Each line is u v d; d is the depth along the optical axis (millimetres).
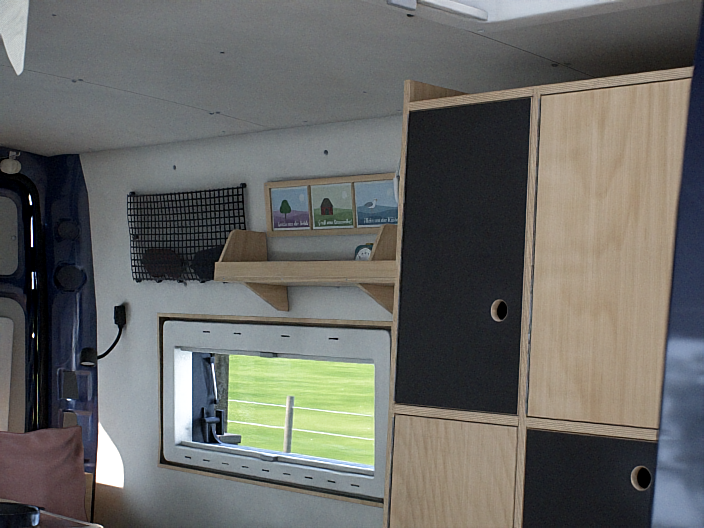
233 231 3314
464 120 2236
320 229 3219
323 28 2302
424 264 2279
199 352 3768
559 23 2159
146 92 2995
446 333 2231
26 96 3140
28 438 3672
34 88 3034
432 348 2252
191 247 3560
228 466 3532
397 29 2277
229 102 3029
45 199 4064
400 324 2311
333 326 3279
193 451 3644
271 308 3393
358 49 2440
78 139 3704
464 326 2203
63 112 3320
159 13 2252
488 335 2164
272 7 2177
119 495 3886
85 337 3997
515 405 2113
